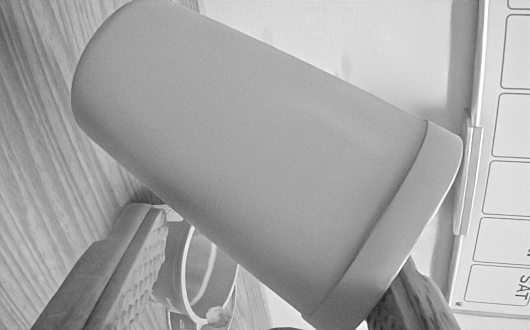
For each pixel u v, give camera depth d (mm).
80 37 239
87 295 70
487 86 332
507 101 333
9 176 198
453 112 365
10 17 190
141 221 98
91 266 78
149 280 97
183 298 243
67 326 62
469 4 310
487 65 323
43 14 210
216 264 323
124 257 84
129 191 295
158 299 264
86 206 254
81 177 249
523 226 392
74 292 70
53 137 225
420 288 85
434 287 87
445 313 78
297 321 614
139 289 88
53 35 219
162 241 109
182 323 341
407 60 354
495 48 313
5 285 196
